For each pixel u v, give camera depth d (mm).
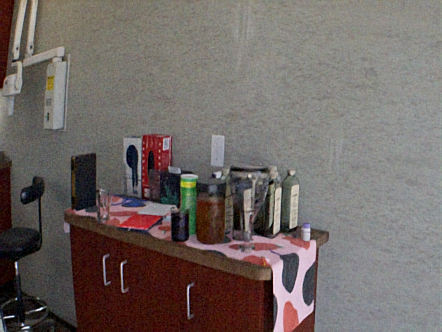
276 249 1606
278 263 1473
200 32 1932
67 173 2426
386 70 1688
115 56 2137
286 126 1868
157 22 2007
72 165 1737
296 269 1595
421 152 1700
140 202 2025
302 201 1902
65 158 2414
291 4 1766
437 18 1588
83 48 2225
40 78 2433
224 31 1890
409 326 1837
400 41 1650
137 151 2070
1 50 2521
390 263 1818
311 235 1814
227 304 1516
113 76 2162
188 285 1530
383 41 1672
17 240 2116
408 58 1652
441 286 1763
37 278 2763
